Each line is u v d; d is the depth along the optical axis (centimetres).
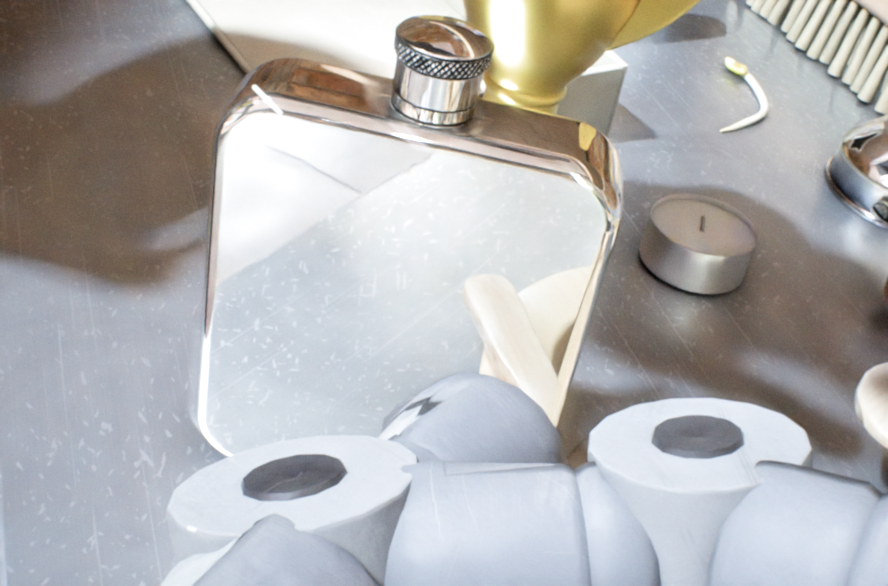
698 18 60.8
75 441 31.2
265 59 49.1
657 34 58.4
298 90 25.4
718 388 37.5
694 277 40.9
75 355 33.8
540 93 34.8
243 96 25.4
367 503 8.0
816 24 58.9
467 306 27.3
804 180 49.2
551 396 28.6
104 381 33.2
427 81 24.5
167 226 39.3
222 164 26.1
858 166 47.5
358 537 7.9
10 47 46.7
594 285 26.6
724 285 41.3
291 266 27.4
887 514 7.3
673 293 41.2
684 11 32.4
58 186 40.0
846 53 57.2
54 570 28.0
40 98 44.1
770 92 55.4
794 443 8.3
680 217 42.4
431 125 25.1
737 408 8.9
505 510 8.1
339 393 29.4
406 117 25.2
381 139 25.1
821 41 58.6
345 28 52.6
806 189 48.7
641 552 8.0
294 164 25.8
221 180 26.3
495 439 9.9
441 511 8.1
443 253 26.6
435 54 24.1
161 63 47.7
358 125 25.1
